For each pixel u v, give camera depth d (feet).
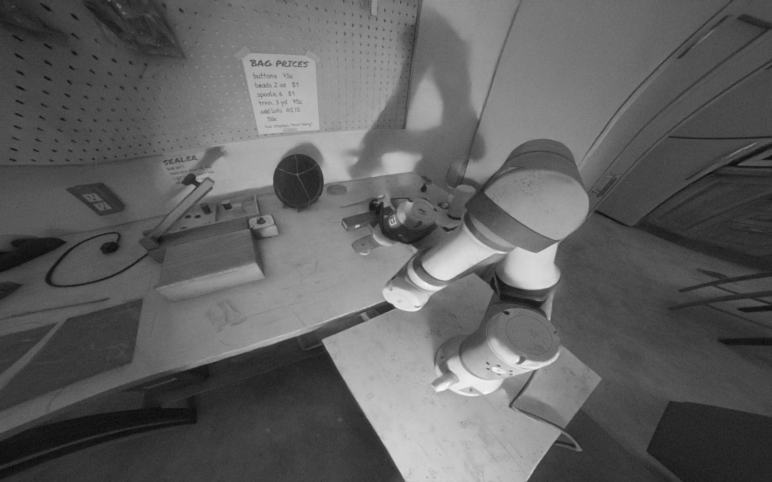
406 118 2.735
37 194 1.749
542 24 2.109
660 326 4.308
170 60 1.447
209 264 1.571
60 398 0.984
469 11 2.090
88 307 1.380
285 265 1.860
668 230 6.988
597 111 2.021
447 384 1.036
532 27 2.184
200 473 2.382
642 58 1.687
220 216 2.388
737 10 1.476
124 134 1.633
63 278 1.573
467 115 3.228
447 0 1.945
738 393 3.405
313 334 3.276
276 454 2.558
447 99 2.880
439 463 0.861
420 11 1.833
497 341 0.775
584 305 4.801
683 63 1.713
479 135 3.491
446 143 3.501
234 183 2.566
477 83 2.845
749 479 2.298
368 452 2.642
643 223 7.685
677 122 2.790
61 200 1.837
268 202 2.674
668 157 6.215
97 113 1.484
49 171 1.676
